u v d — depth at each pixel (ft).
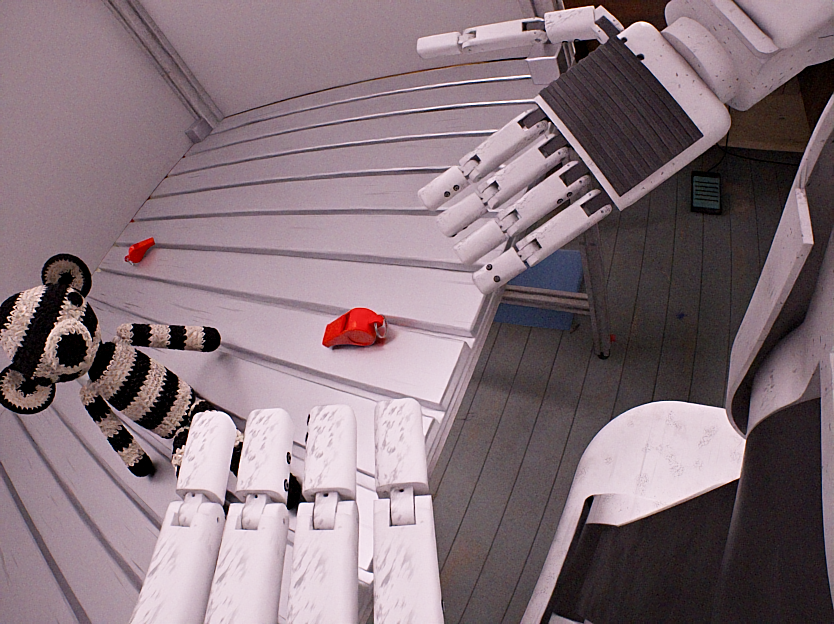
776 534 0.356
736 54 0.534
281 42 2.113
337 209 1.570
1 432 1.793
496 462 3.266
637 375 3.207
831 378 0.297
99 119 2.167
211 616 0.268
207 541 0.338
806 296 0.470
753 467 0.450
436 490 3.311
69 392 1.689
